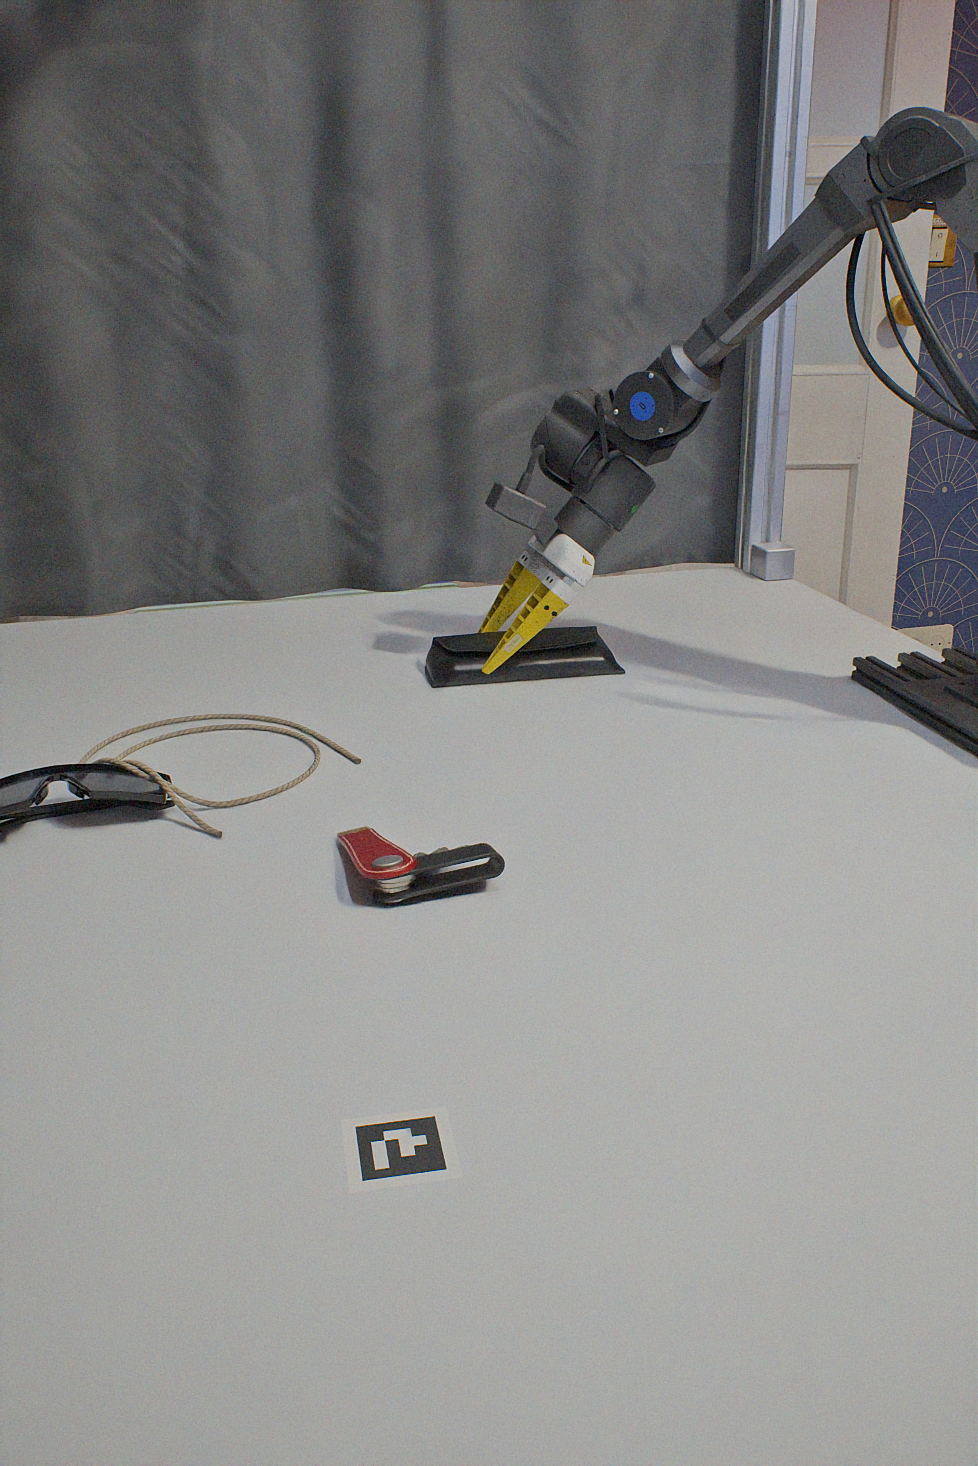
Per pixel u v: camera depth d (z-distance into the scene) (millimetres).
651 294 1388
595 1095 567
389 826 836
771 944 687
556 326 1375
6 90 1160
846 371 2233
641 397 1035
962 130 835
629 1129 544
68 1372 430
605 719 1019
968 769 910
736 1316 448
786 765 923
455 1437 404
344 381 1341
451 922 715
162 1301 459
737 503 1471
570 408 1088
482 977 660
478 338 1353
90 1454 401
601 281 1358
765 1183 512
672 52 1310
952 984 647
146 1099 569
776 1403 414
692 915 718
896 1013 623
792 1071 581
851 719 1010
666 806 858
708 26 1308
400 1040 609
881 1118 549
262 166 1246
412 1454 399
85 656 1203
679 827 827
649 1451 399
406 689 1097
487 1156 530
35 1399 420
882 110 2092
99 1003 643
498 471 1416
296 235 1286
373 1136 542
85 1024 626
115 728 1018
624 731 993
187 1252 481
